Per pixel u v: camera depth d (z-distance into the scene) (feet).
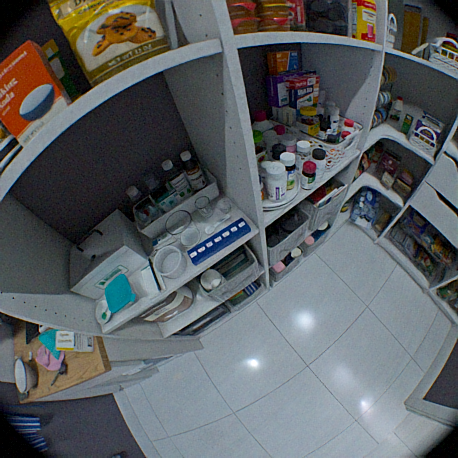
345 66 1.349
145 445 1.801
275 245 2.375
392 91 2.114
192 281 2.815
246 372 3.024
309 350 3.024
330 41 0.653
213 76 0.699
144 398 2.806
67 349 0.940
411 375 1.836
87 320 1.230
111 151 1.410
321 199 2.436
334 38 0.642
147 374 2.825
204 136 1.389
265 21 0.509
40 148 0.362
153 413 2.552
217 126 1.056
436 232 2.735
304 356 2.975
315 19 0.677
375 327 2.853
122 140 1.412
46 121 0.393
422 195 2.071
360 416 1.763
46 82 0.299
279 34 0.538
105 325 1.357
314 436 1.784
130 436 1.801
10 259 0.683
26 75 0.216
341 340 2.953
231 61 0.556
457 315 1.847
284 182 1.514
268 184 1.555
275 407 2.429
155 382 3.075
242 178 1.259
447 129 1.438
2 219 0.701
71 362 1.066
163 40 0.479
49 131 0.355
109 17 0.272
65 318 0.986
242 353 3.293
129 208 1.945
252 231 1.655
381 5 0.456
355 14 0.633
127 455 1.207
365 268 3.688
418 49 0.827
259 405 2.520
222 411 2.537
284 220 2.435
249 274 2.265
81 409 1.512
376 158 3.324
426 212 2.115
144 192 1.943
